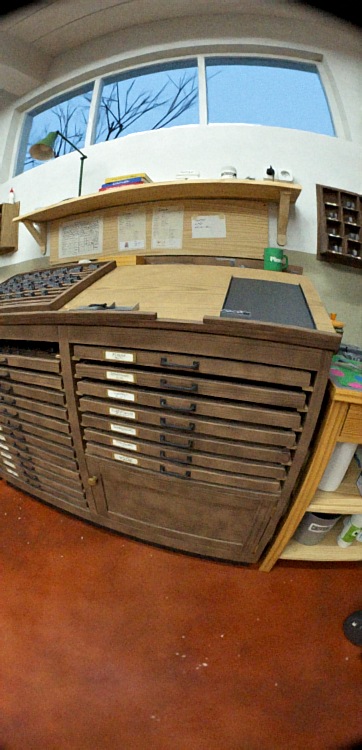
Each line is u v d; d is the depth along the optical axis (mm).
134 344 666
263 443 730
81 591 798
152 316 600
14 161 1159
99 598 780
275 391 601
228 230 965
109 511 991
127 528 997
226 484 748
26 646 494
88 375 755
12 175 1211
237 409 648
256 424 737
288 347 548
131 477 856
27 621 603
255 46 391
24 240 1288
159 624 690
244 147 781
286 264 905
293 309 605
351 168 650
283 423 622
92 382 779
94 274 874
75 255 1217
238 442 702
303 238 886
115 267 1003
